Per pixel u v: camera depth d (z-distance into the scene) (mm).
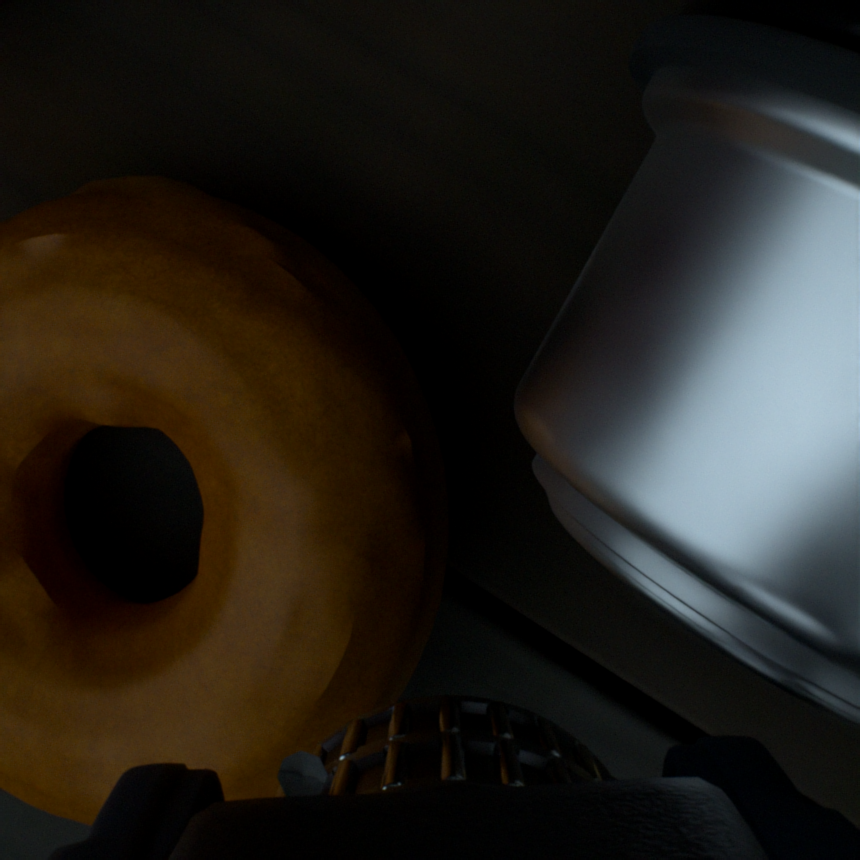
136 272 162
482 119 185
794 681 109
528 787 51
